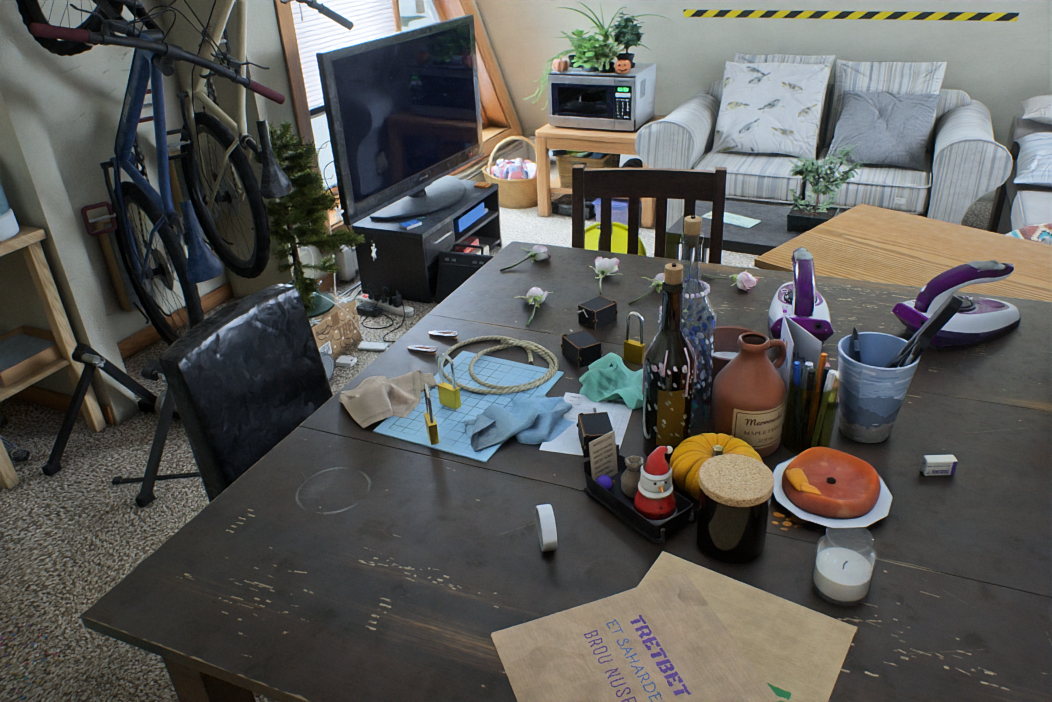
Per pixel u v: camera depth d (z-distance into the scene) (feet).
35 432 10.159
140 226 10.570
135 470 9.361
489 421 4.459
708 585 3.408
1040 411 4.415
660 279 5.912
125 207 9.863
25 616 7.454
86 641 7.161
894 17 13.663
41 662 6.979
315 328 11.003
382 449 4.377
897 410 4.136
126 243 10.842
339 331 11.482
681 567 3.506
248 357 5.674
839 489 3.757
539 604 3.363
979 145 11.950
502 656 3.132
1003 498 3.809
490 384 4.845
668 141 13.835
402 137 12.855
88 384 9.487
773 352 5.105
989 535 3.599
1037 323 5.282
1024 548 3.520
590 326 5.499
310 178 10.595
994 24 13.190
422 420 4.589
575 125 15.349
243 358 5.632
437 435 4.348
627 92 14.650
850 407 4.163
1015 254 7.274
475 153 14.891
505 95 18.171
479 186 14.220
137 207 10.396
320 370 6.313
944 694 2.905
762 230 11.481
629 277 6.209
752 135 14.137
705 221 11.897
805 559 3.520
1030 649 3.058
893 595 3.320
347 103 11.568
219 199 10.834
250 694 3.951
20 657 7.037
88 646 7.111
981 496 3.829
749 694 2.931
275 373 5.907
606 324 5.535
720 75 15.978
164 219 9.050
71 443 9.907
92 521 8.596
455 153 14.296
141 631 3.331
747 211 12.188
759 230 11.486
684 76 16.305
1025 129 13.152
